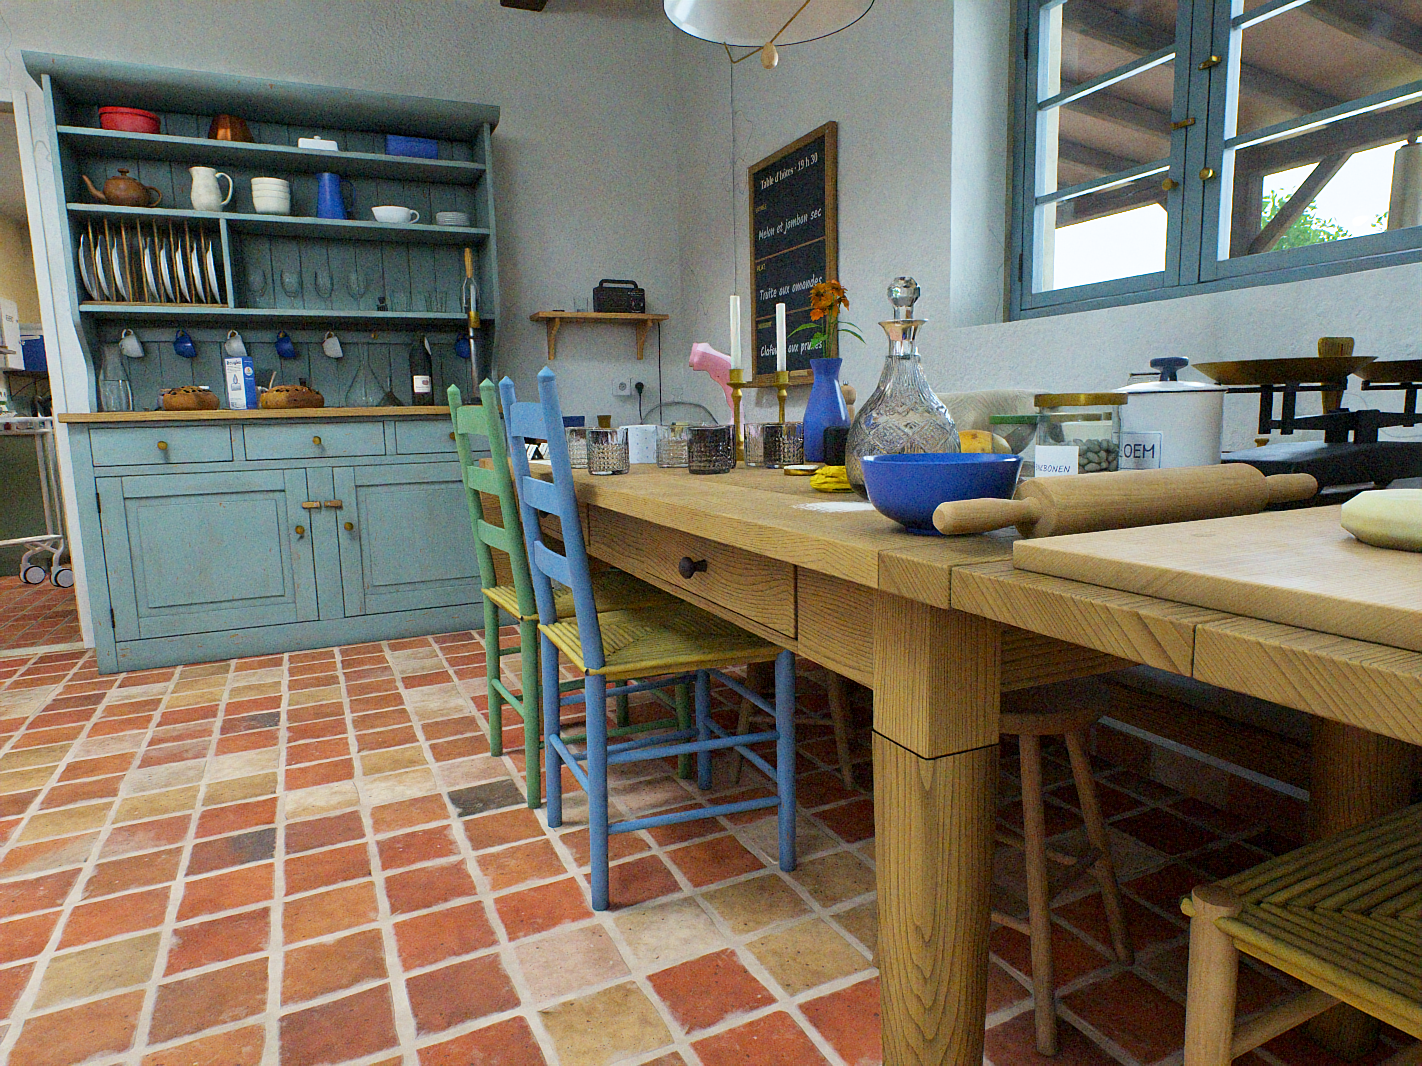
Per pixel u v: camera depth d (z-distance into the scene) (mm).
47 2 3248
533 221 4051
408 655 3301
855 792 2034
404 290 3824
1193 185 2084
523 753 2319
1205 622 477
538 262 4083
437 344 3906
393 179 3755
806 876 1677
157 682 3039
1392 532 555
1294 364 896
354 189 3550
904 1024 877
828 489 1227
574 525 1473
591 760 1542
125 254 3223
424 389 3536
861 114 2895
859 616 885
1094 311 2114
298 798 2078
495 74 3909
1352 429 1020
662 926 1525
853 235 2995
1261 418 983
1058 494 724
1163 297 2180
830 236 3056
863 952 1442
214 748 2415
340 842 1858
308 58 3608
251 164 3489
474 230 3646
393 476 3466
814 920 1532
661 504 1187
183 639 3236
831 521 924
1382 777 1111
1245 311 1776
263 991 1381
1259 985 1337
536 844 1827
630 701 2713
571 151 4086
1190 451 899
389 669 3123
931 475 764
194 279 3322
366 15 3675
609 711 2630
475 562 3639
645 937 1495
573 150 4089
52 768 2301
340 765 2270
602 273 4213
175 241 3399
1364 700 397
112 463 3078
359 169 3594
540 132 4020
